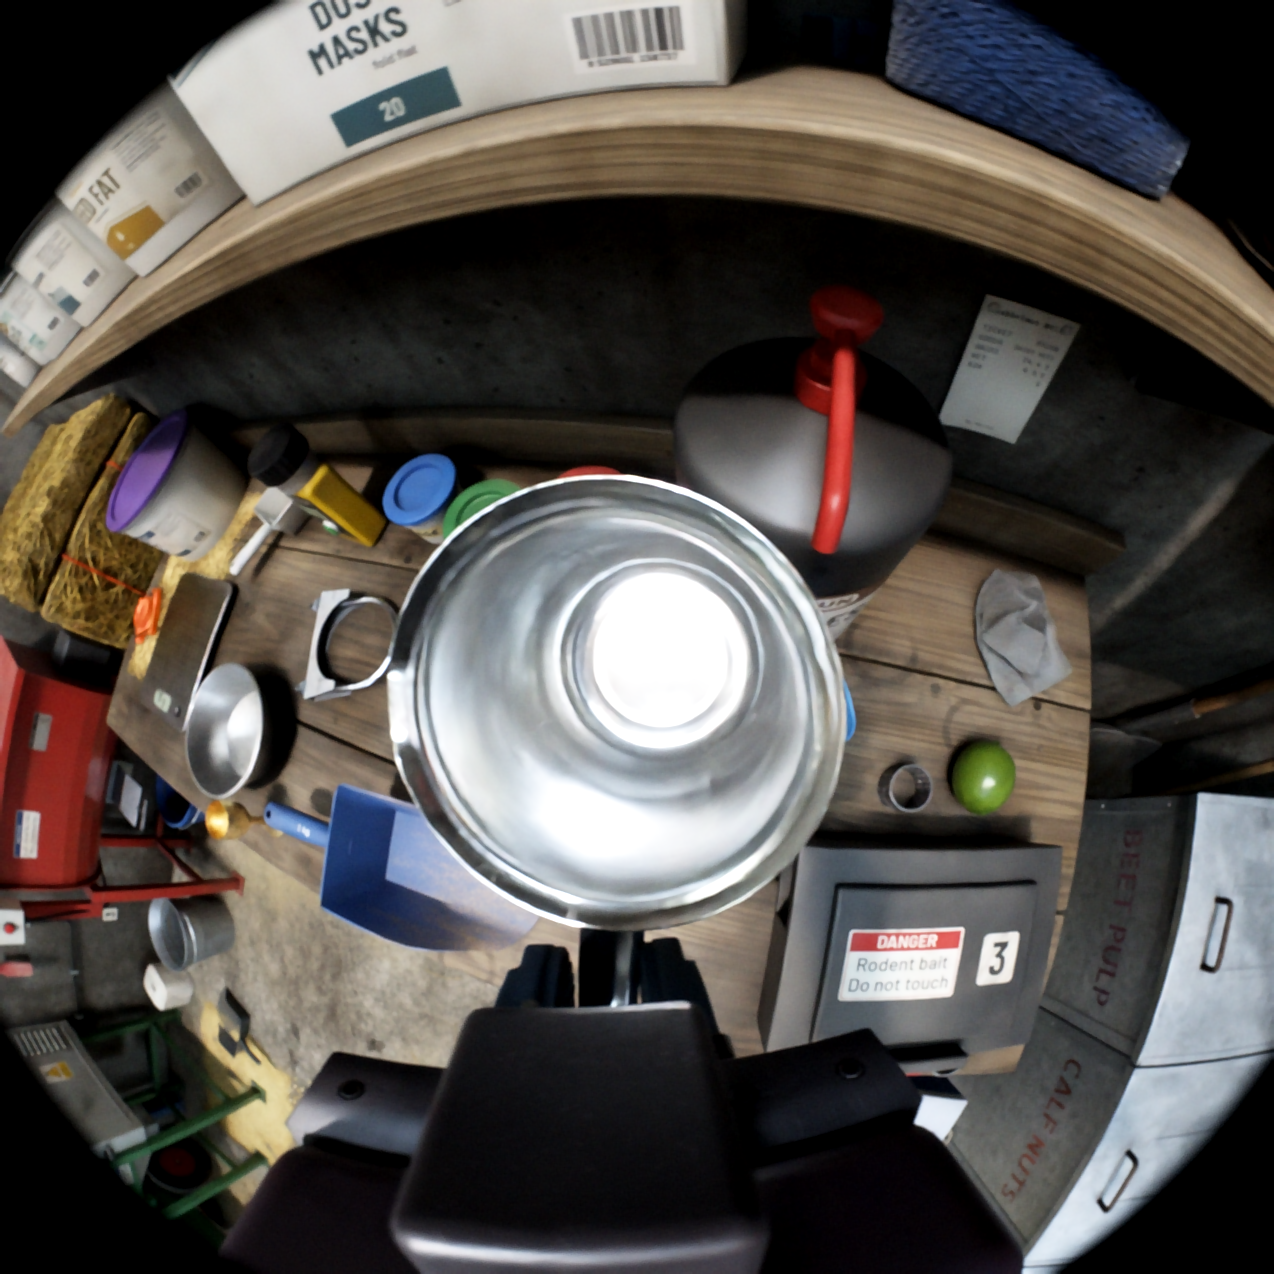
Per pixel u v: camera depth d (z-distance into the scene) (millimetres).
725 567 154
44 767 602
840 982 292
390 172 82
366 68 62
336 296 349
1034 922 285
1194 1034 269
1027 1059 552
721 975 381
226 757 497
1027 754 400
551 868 98
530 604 148
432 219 99
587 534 112
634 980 105
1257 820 337
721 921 397
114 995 897
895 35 58
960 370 296
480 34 59
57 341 174
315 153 90
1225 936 288
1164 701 701
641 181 84
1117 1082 325
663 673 173
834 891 322
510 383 463
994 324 244
